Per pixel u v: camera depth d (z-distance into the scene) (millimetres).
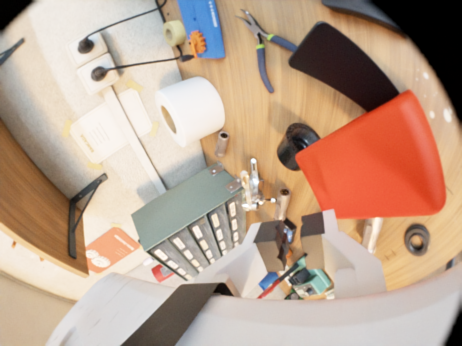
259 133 280
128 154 472
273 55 138
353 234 192
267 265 69
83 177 433
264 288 642
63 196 410
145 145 482
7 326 245
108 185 503
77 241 385
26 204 232
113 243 680
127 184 542
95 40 169
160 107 348
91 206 514
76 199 453
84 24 129
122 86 321
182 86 287
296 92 156
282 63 138
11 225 170
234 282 63
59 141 319
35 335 374
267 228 69
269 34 110
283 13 71
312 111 156
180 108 289
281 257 65
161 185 604
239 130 329
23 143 246
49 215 307
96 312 55
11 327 265
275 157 282
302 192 267
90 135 363
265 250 65
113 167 473
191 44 188
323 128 158
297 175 256
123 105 358
